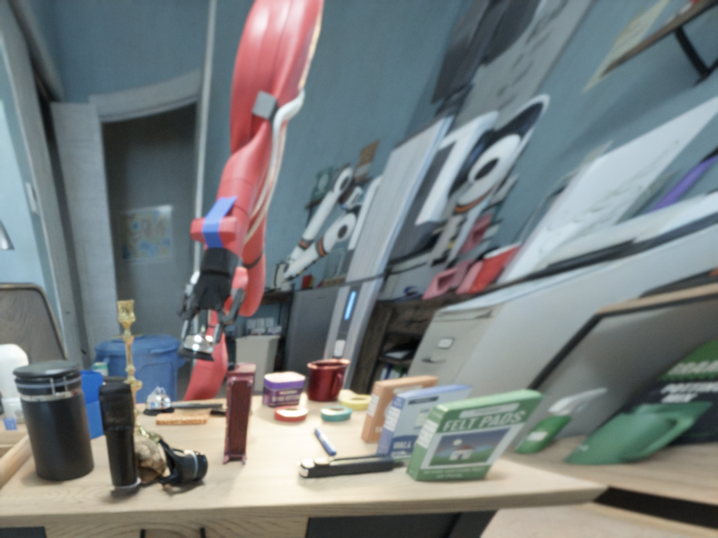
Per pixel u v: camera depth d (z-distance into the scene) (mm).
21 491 639
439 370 2108
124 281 5691
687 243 1861
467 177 2118
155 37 3877
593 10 2927
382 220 2099
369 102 4003
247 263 930
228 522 605
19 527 632
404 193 2050
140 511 561
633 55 2372
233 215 748
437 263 2372
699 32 2490
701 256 1883
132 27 3872
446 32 3946
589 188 2146
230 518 560
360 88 3976
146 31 3873
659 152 2137
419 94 4021
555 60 2975
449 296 2366
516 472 567
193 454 592
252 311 1048
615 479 1741
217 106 3965
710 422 1857
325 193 4099
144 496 594
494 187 2163
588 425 2141
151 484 629
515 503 531
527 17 2043
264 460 680
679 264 1886
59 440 624
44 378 576
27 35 3264
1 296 1502
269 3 722
